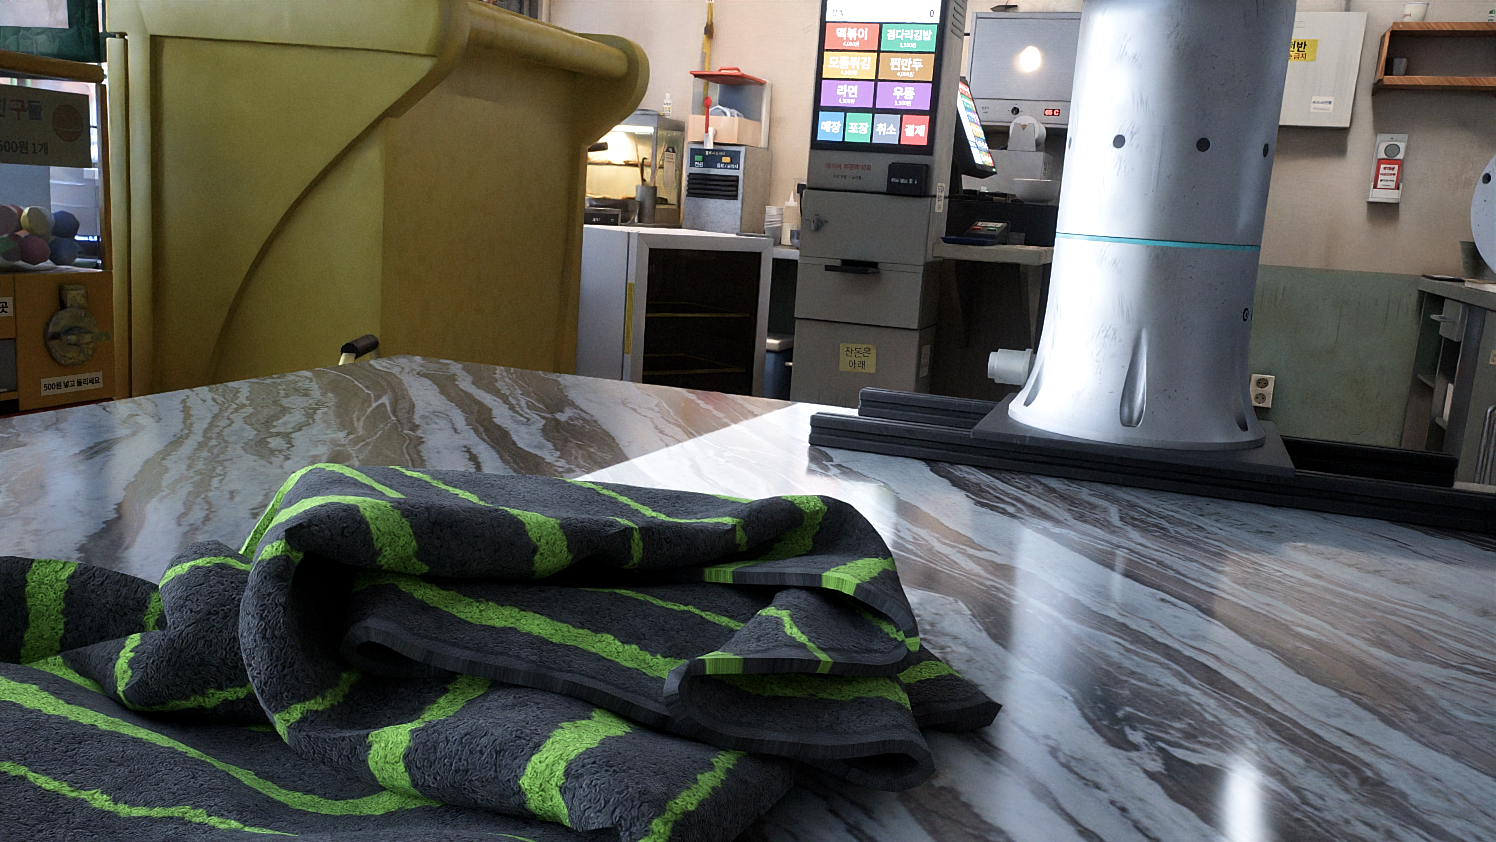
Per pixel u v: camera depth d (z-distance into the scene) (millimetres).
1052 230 3016
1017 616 498
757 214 4788
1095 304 767
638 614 360
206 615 334
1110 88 751
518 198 2587
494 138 2469
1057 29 4103
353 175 2143
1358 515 716
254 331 2260
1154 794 352
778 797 309
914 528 624
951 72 2828
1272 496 729
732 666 320
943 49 2745
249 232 2210
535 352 2747
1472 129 4097
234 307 2259
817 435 815
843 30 2808
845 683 348
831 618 367
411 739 285
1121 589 544
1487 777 380
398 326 2219
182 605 335
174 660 329
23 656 363
